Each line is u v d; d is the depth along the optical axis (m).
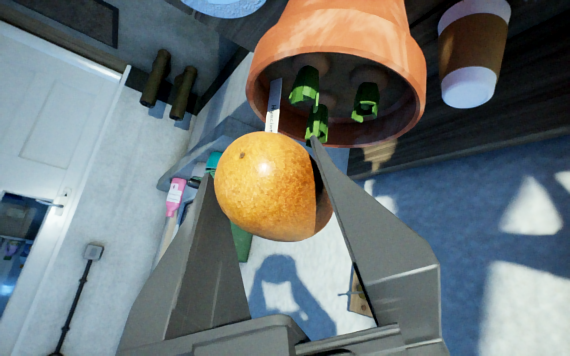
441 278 0.349
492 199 0.329
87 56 2.029
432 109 0.400
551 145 0.298
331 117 0.353
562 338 0.251
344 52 0.201
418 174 0.420
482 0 0.284
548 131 0.281
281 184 0.122
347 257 0.488
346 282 0.473
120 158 1.923
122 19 1.631
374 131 0.326
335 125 0.354
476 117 0.344
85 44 1.904
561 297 0.259
